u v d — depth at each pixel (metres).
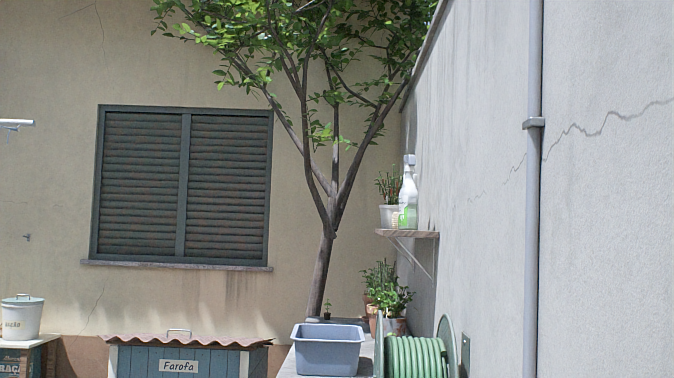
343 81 3.791
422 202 2.618
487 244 1.319
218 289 4.055
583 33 0.794
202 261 4.099
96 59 4.173
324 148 4.093
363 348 2.460
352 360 1.975
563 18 0.875
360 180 4.074
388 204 2.885
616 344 0.663
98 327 4.061
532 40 0.966
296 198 4.078
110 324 4.060
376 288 2.707
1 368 3.868
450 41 1.969
